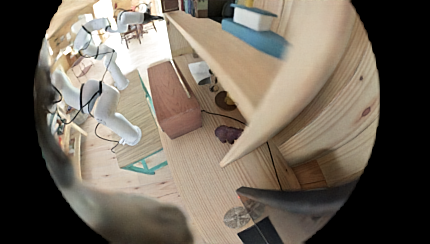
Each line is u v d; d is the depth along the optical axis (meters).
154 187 0.750
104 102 0.343
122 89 0.803
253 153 0.404
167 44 2.331
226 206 0.280
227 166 0.379
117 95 0.418
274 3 0.211
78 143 0.734
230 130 0.390
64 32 1.534
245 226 0.214
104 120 0.330
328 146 0.174
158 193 0.718
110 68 0.637
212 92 0.603
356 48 0.060
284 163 0.361
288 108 0.064
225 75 0.144
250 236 0.170
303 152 0.272
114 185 0.675
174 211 0.064
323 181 0.172
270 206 0.097
